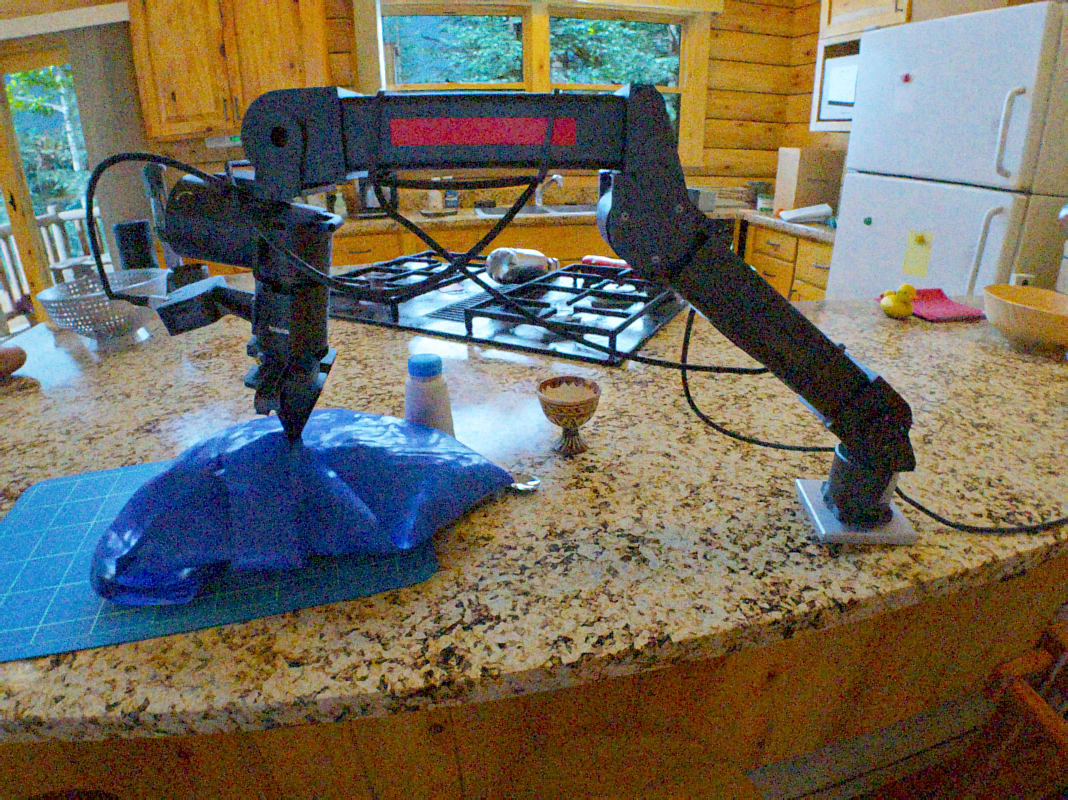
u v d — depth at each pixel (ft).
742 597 1.411
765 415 2.375
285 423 1.552
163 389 2.711
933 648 3.036
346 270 5.332
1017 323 3.108
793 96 11.007
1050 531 1.573
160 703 1.100
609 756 2.020
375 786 2.494
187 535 1.376
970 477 1.884
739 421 2.327
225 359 3.099
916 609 2.794
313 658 1.242
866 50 5.860
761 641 1.361
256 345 1.377
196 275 4.188
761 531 1.658
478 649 1.277
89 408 2.508
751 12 10.270
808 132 10.670
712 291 1.305
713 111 11.012
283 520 1.389
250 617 1.340
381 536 1.473
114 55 8.113
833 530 1.585
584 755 2.026
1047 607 3.236
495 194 10.809
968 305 4.139
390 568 1.520
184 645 1.254
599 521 1.723
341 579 1.477
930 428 2.239
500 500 1.831
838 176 9.193
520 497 1.846
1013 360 2.996
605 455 2.088
